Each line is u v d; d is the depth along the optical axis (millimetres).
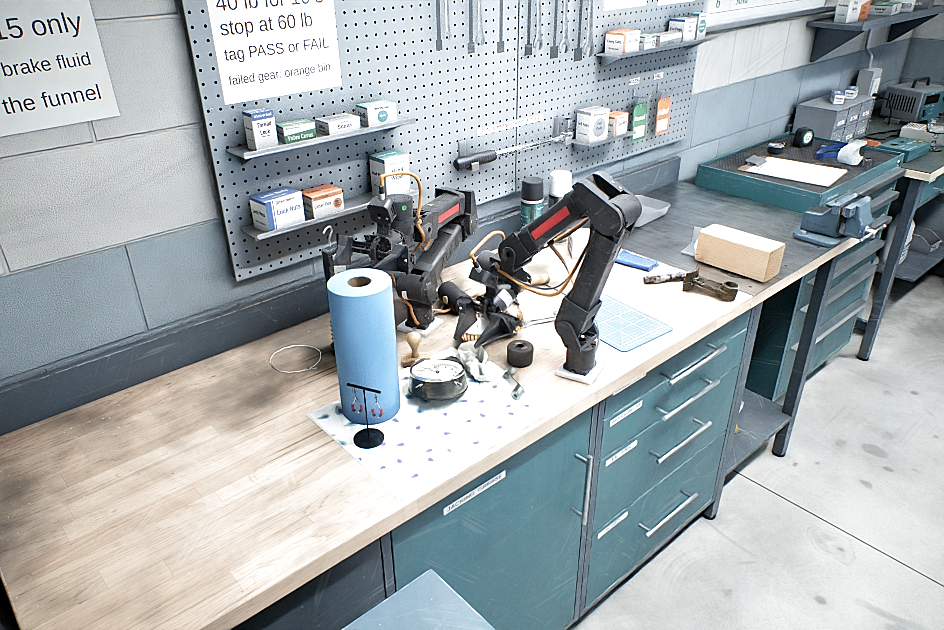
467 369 1489
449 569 1395
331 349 1569
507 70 1844
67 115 1232
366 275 1283
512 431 1326
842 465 2557
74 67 1213
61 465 1262
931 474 2508
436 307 1764
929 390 2955
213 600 1002
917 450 2623
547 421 1363
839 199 2041
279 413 1387
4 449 1303
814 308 2305
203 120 1384
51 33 1173
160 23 1281
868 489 2447
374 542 1210
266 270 1582
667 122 2349
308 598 1149
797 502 2397
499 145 1923
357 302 1216
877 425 2756
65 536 1113
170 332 1494
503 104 1878
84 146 1271
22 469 1254
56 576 1044
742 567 2159
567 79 2007
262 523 1131
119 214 1354
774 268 1870
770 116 2937
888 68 3581
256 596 1013
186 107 1364
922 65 3635
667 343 1597
